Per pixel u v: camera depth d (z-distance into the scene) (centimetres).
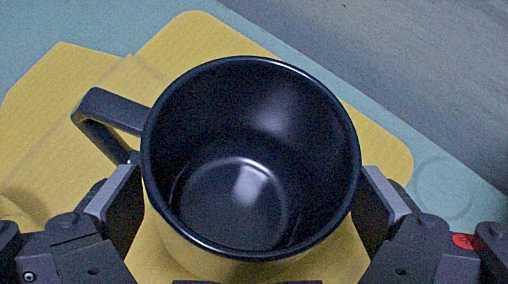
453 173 27.5
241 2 36.7
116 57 32.7
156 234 26.7
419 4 22.3
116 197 10.9
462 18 20.7
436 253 8.1
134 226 12.7
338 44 31.6
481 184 27.0
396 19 24.7
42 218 27.5
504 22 18.7
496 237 8.5
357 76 33.3
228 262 11.6
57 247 8.2
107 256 7.2
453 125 28.8
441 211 26.5
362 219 12.6
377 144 28.4
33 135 30.3
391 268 6.9
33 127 30.6
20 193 28.4
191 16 33.9
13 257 8.5
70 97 31.5
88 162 29.1
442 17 21.7
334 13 28.8
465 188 27.0
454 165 27.7
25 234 9.4
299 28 33.7
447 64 24.5
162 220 11.8
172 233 12.0
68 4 36.1
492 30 19.7
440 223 9.3
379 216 10.9
